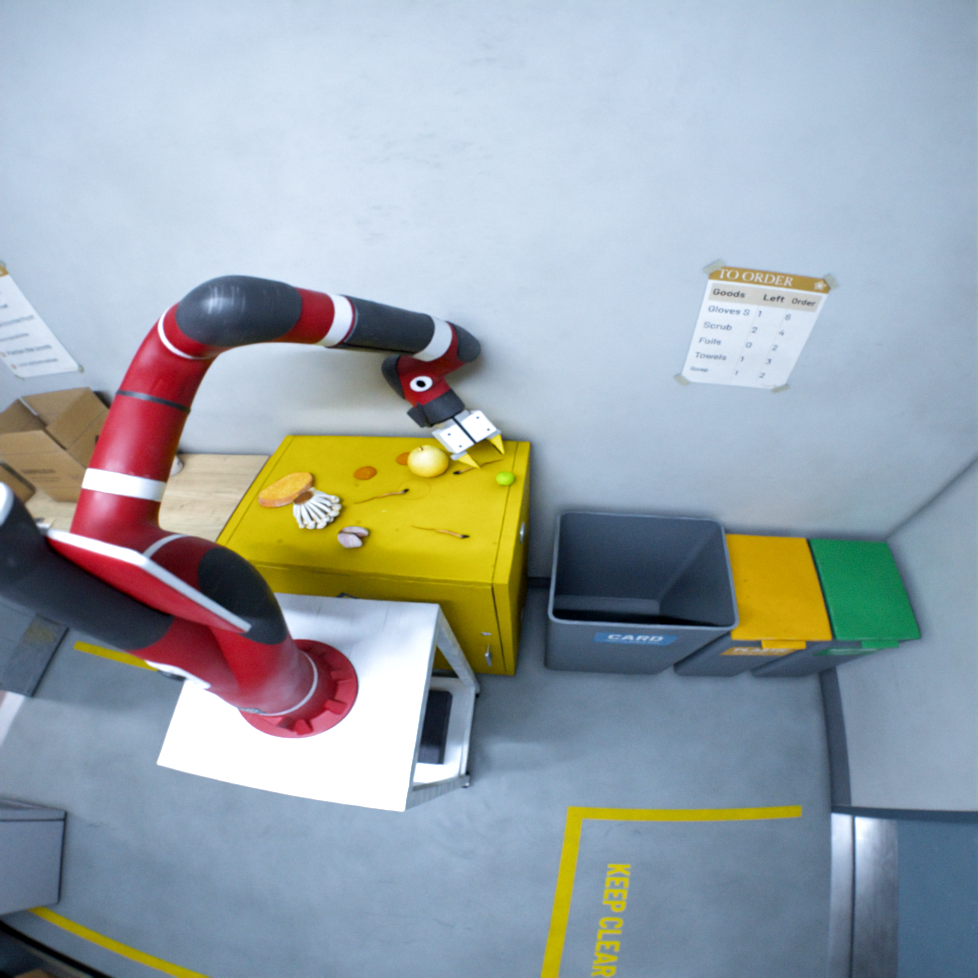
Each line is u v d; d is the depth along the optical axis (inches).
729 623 42.89
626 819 49.30
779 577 47.70
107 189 22.62
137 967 32.37
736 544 51.17
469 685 55.93
